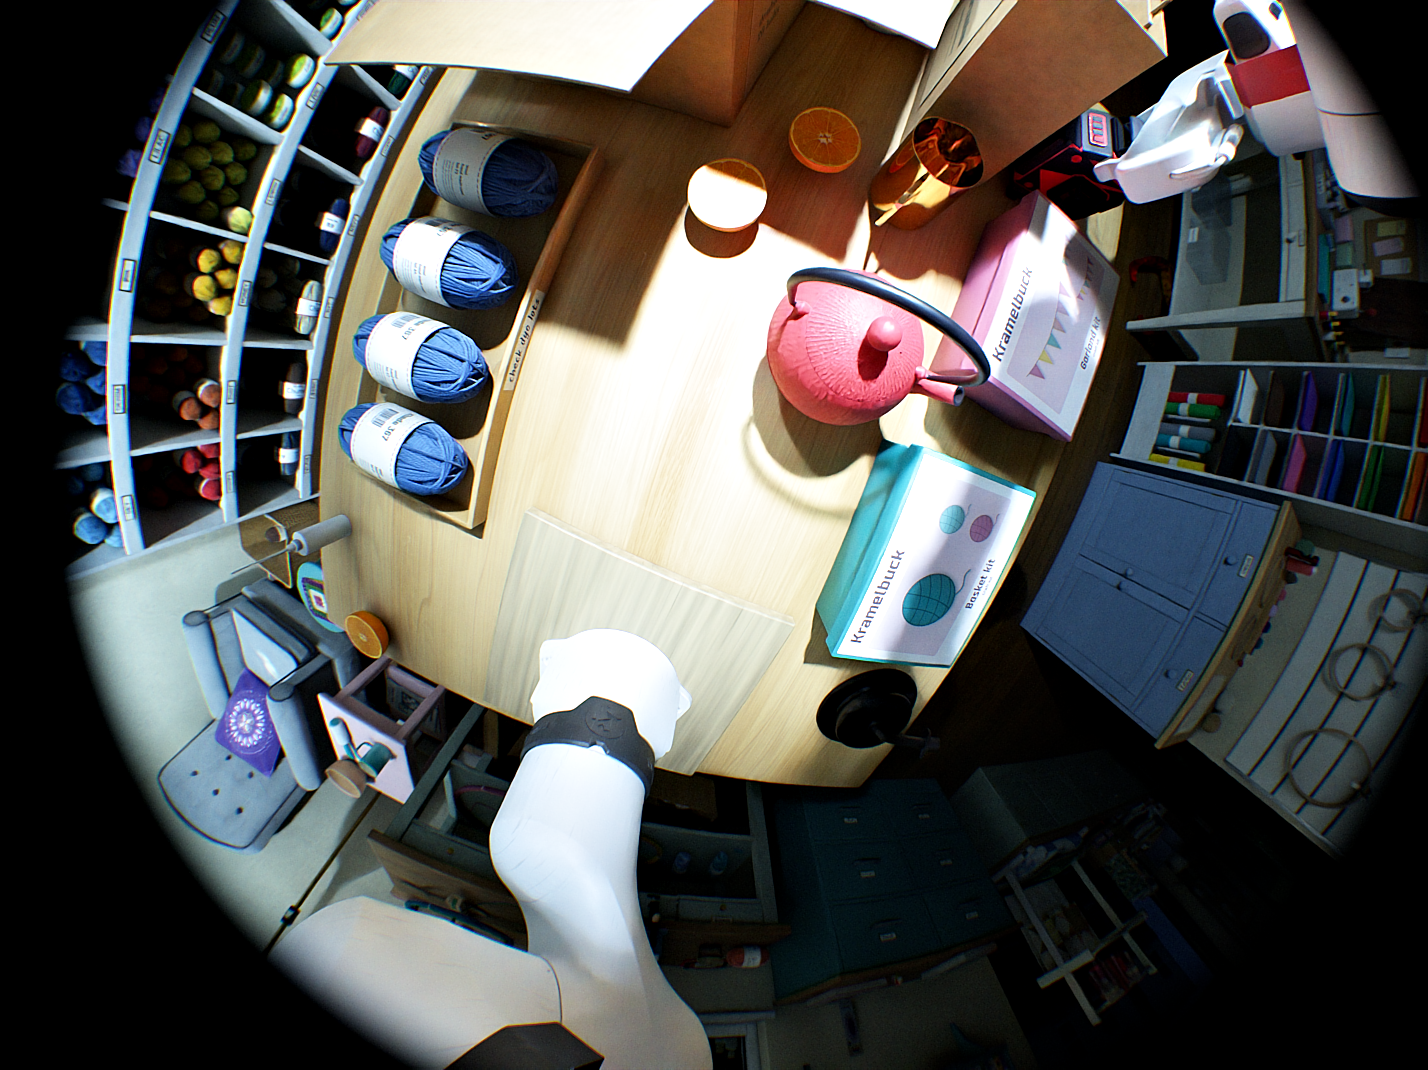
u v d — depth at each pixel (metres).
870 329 0.208
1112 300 0.278
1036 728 1.678
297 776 0.555
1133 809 1.338
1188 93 0.126
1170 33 0.914
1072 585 1.261
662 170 0.291
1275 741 0.442
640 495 0.348
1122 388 1.285
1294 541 0.587
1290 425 0.698
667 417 0.337
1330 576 0.463
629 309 0.315
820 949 0.709
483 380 0.282
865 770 0.468
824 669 0.412
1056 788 1.525
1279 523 0.546
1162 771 1.684
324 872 0.405
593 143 0.276
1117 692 0.878
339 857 0.511
